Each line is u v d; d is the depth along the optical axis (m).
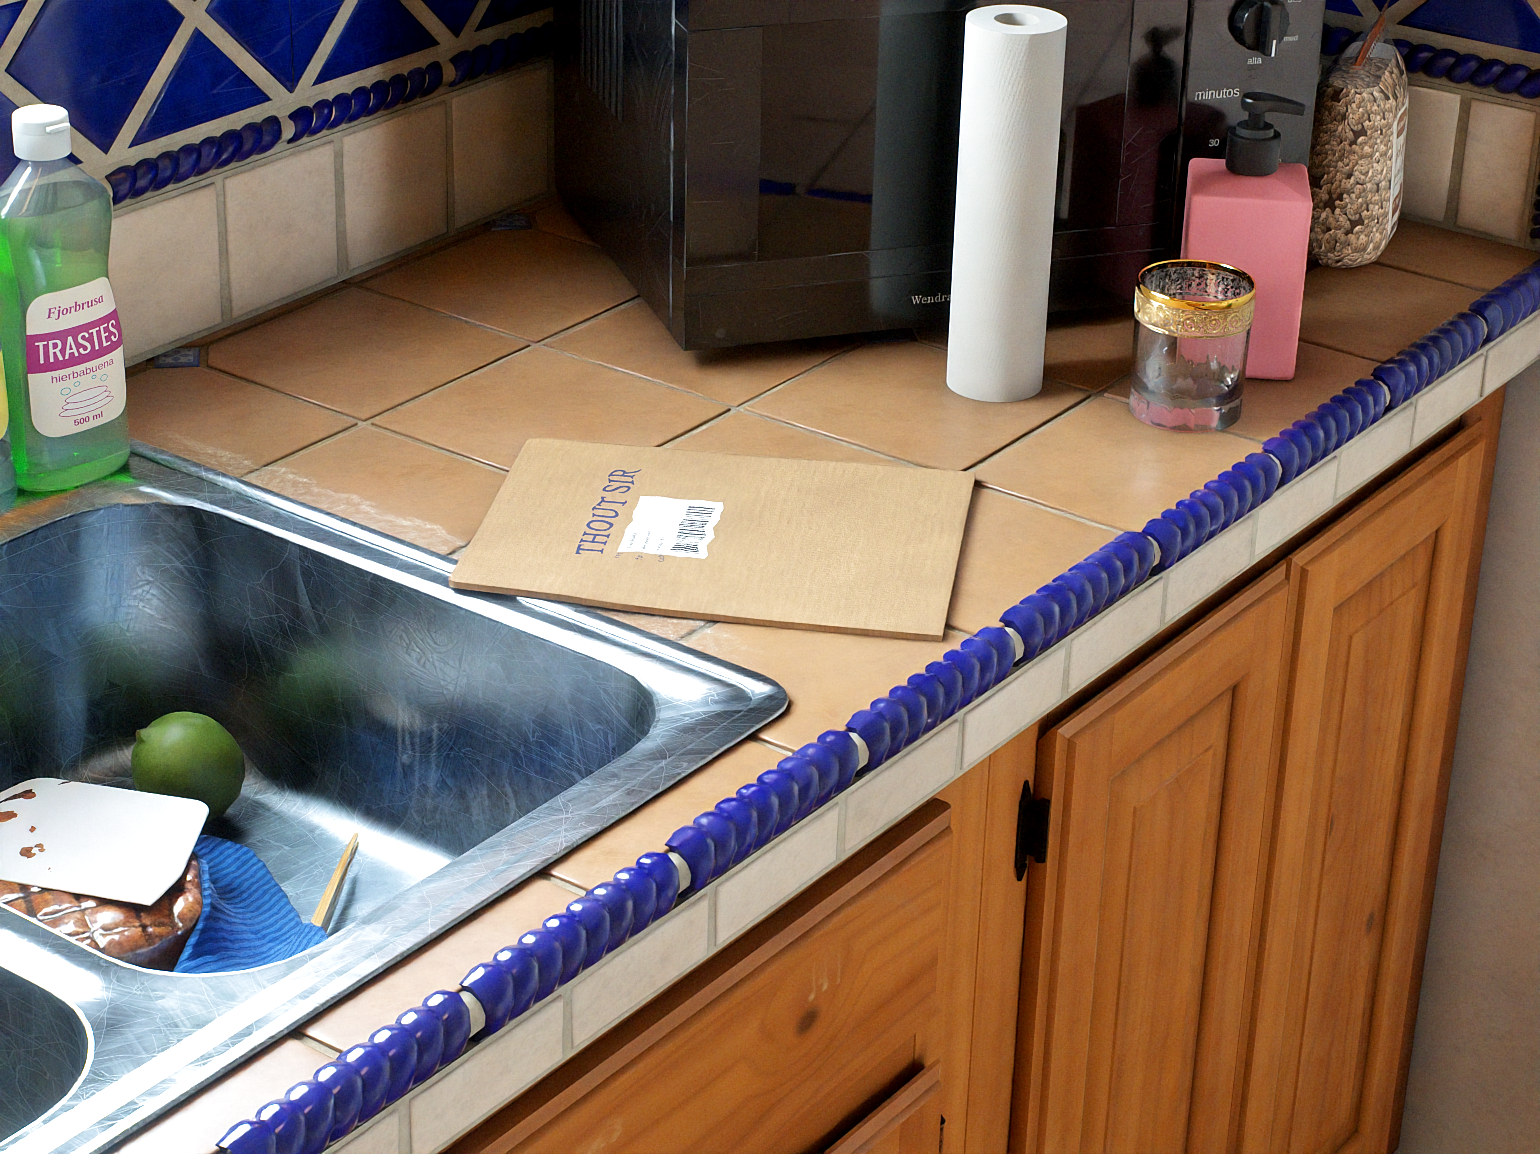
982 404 1.998
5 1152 1.277
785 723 1.618
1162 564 1.835
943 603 1.737
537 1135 1.495
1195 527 1.853
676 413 1.974
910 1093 1.821
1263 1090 2.280
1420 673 2.309
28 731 1.830
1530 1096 2.550
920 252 2.054
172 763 1.784
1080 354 2.078
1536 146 2.244
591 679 1.680
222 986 1.387
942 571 1.773
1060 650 1.766
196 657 1.867
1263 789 2.113
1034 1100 1.968
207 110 2.010
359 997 1.387
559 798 1.540
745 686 1.646
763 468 1.892
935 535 1.814
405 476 1.881
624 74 2.083
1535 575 2.376
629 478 1.873
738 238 2.006
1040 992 1.930
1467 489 2.267
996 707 1.719
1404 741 2.330
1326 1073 2.384
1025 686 1.741
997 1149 1.978
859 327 2.064
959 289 1.984
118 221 1.976
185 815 1.735
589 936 1.445
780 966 1.637
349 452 1.910
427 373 2.024
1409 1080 2.619
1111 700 1.889
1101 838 1.920
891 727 1.628
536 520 1.818
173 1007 1.372
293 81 2.071
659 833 1.518
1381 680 2.238
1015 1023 1.946
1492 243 2.286
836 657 1.685
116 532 1.837
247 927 1.711
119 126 1.953
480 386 2.006
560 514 1.826
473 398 1.989
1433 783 2.391
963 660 1.682
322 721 1.821
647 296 2.096
